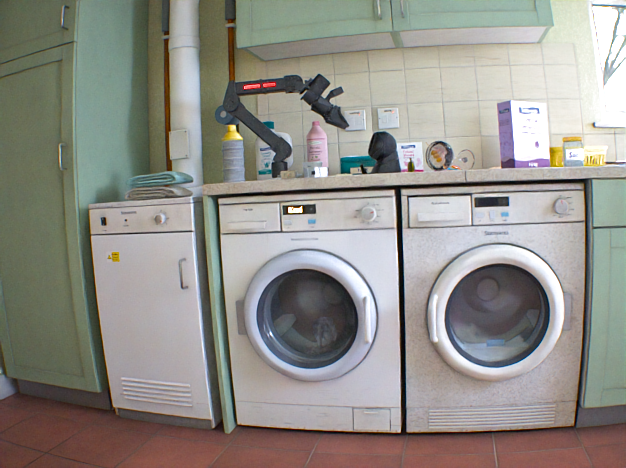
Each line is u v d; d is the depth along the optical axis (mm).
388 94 2228
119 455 1644
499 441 1637
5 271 2052
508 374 1618
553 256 1604
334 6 1942
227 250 1845
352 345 1732
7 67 1967
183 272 1831
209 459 1646
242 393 1880
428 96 2191
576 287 1593
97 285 1921
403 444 1703
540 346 1593
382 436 1779
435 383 1721
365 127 2251
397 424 1764
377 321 1754
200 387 1856
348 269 1722
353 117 2248
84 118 1971
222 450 1715
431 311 1615
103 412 2020
